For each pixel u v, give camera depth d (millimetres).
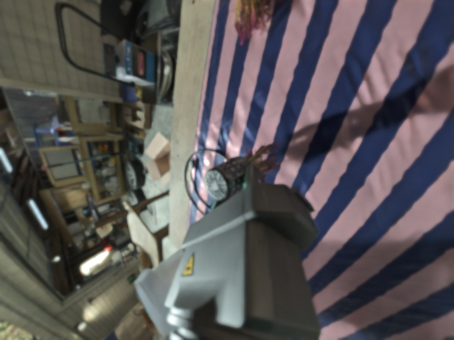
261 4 136
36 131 2964
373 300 166
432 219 118
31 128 5314
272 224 62
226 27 207
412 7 96
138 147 2102
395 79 115
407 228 132
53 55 1355
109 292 3428
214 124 273
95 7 1461
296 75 168
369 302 170
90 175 2506
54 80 1439
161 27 1320
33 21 1142
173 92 1181
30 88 1299
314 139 175
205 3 218
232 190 123
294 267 56
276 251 55
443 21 88
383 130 130
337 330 208
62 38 546
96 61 1703
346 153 156
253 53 194
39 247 2984
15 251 1683
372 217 152
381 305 161
